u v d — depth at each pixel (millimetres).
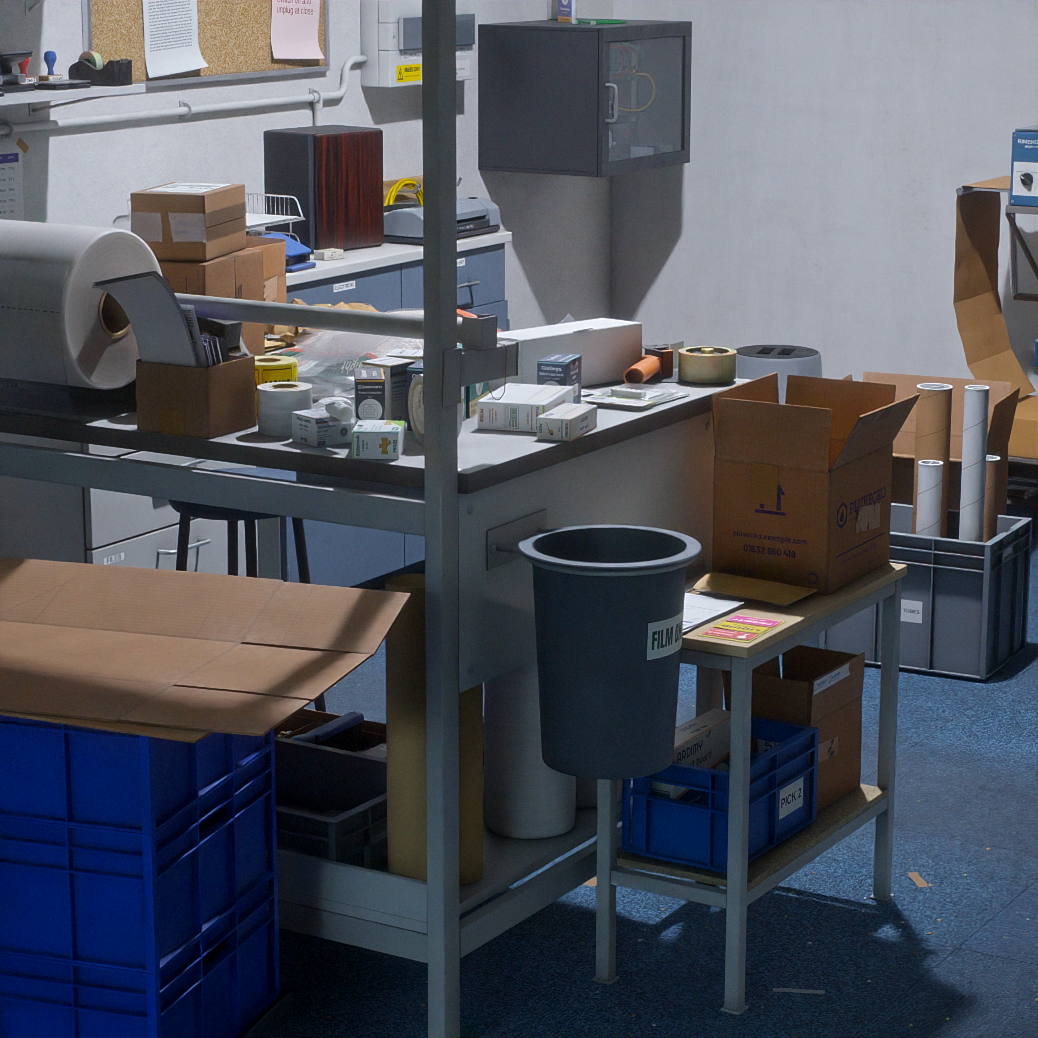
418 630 3939
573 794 4366
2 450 4242
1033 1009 4217
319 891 4077
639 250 8513
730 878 4159
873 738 5592
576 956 4429
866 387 4553
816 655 4632
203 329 4321
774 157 8207
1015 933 4529
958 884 4757
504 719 4297
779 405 4345
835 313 8201
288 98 6951
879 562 4540
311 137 6491
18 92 5784
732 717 4102
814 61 8078
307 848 4107
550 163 7696
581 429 4114
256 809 3765
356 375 4086
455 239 3767
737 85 8225
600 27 7551
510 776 4313
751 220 8288
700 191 8360
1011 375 7645
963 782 5312
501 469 3918
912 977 4343
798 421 4332
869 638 6107
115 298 4046
